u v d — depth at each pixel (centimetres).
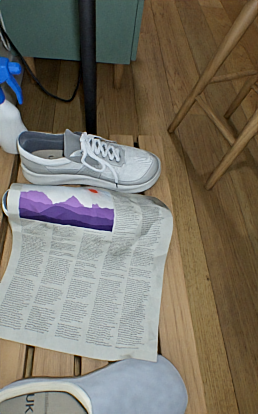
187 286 56.7
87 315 37.0
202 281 57.6
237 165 76.7
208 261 60.2
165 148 76.7
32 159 40.1
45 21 64.9
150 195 48.8
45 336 35.0
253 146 81.7
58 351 34.4
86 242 37.6
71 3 61.5
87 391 27.1
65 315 36.6
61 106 80.4
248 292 57.6
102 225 36.0
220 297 56.3
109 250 39.3
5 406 30.0
